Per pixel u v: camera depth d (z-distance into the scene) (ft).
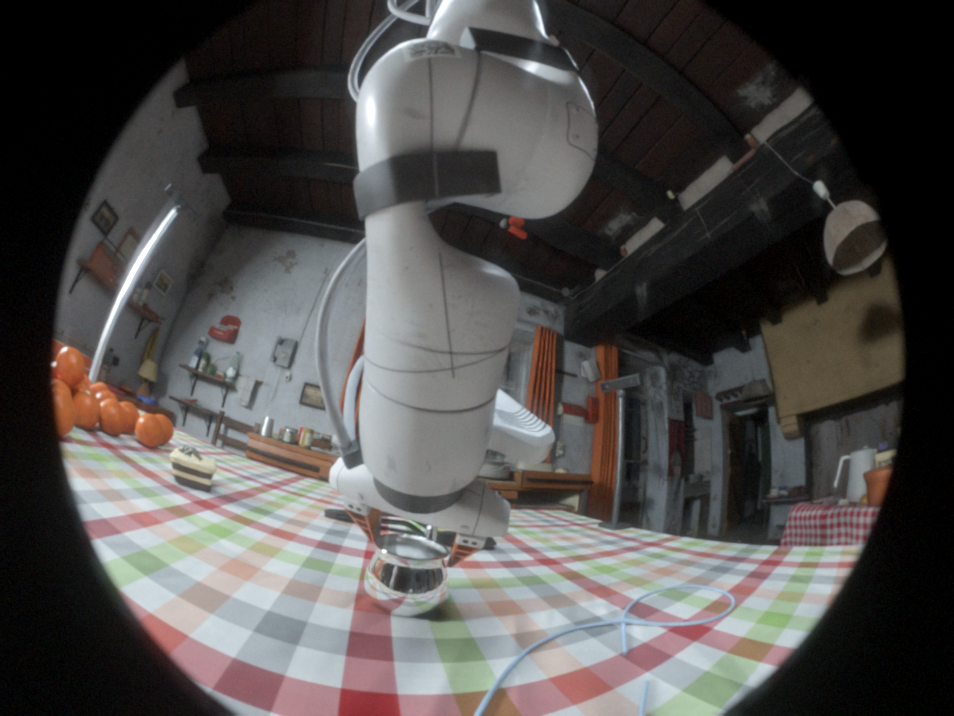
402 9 0.364
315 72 2.611
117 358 2.859
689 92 2.245
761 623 0.260
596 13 1.753
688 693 0.166
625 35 1.777
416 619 0.511
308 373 6.102
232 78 2.097
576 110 0.236
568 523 2.029
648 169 4.406
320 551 0.774
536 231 6.252
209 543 0.470
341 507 1.492
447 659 0.365
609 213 5.869
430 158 0.228
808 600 0.218
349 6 1.719
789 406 5.942
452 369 0.342
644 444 10.105
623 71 2.666
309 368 6.143
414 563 0.571
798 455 5.791
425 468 0.395
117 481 0.377
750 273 5.847
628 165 4.373
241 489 1.094
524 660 0.375
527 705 0.234
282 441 4.345
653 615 0.501
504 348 0.390
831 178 1.346
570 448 7.747
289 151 4.504
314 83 2.798
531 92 0.217
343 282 0.429
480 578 0.849
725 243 3.738
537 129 0.240
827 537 1.073
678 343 10.233
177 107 1.969
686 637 0.347
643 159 4.227
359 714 0.168
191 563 0.335
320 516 1.183
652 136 3.676
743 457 11.283
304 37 2.082
